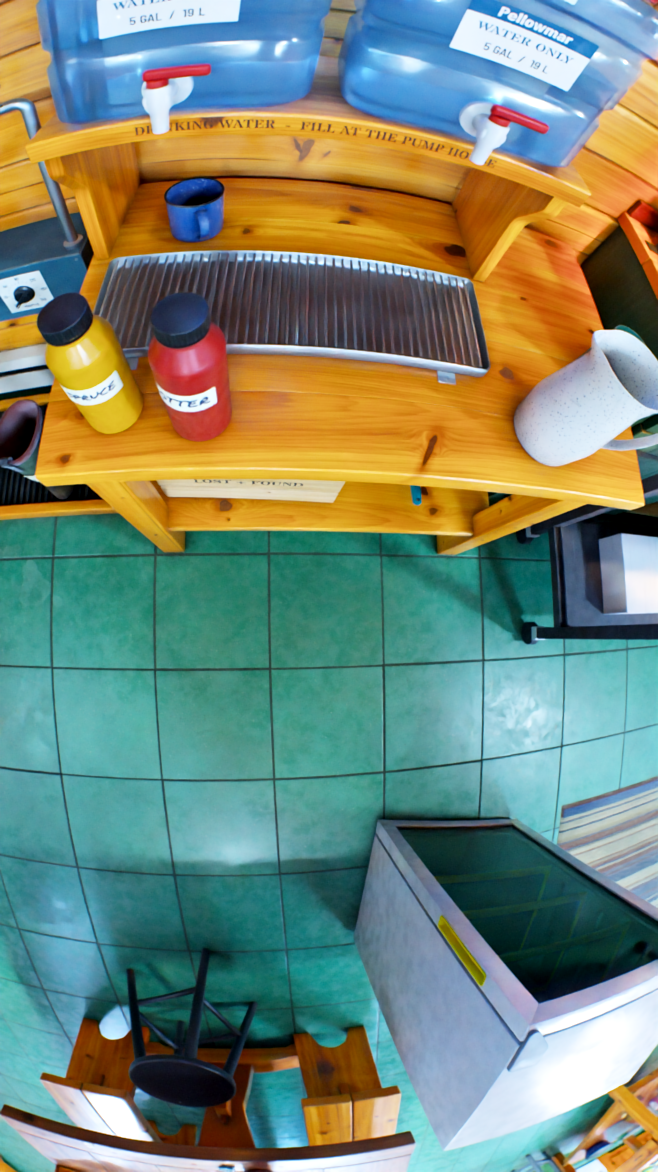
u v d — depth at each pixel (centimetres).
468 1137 34.6
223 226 50.8
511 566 133.9
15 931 96.6
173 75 15.2
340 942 116.7
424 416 53.7
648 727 141.8
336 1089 82.2
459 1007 53.8
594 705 137.1
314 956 114.9
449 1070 47.0
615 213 52.8
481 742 128.8
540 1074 37.5
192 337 30.6
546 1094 37.6
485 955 56.2
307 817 118.2
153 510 78.9
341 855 119.0
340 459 51.4
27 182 40.3
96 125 20.5
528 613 134.0
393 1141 43.1
